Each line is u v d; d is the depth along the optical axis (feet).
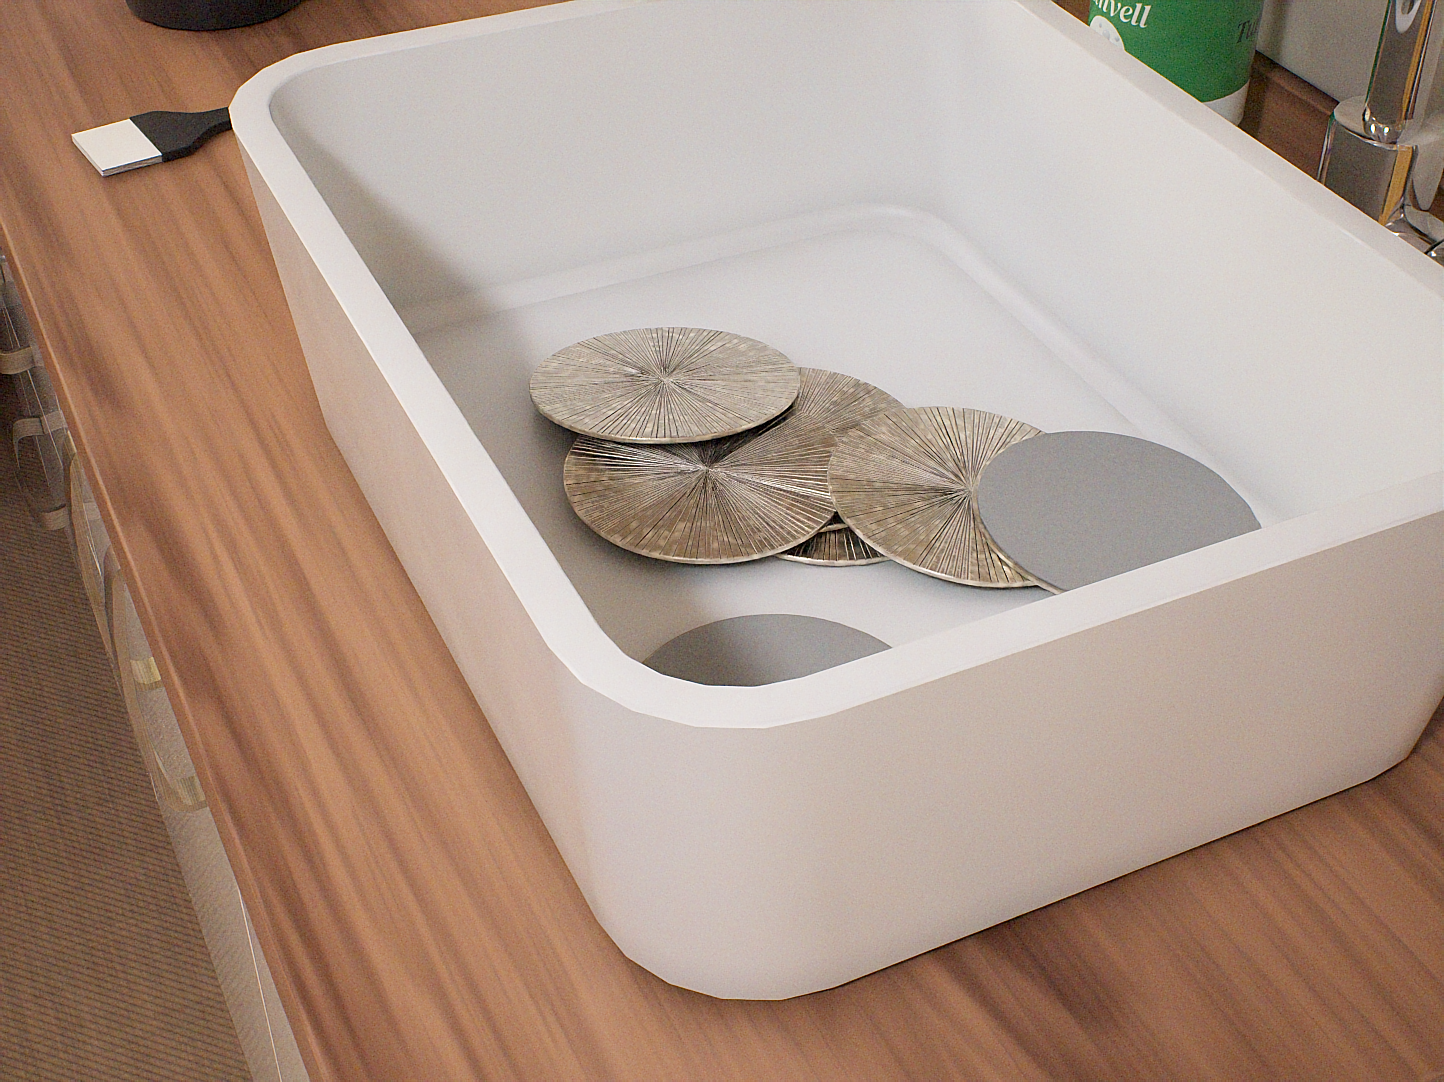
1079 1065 1.750
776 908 1.666
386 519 2.243
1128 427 2.409
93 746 6.217
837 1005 1.799
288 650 2.175
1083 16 3.277
